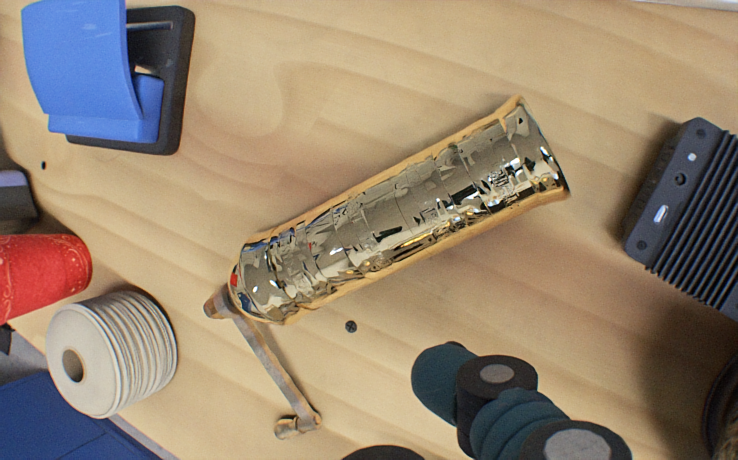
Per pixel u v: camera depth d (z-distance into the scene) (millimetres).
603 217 256
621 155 250
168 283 358
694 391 243
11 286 303
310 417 311
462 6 272
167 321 361
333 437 321
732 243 190
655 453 252
